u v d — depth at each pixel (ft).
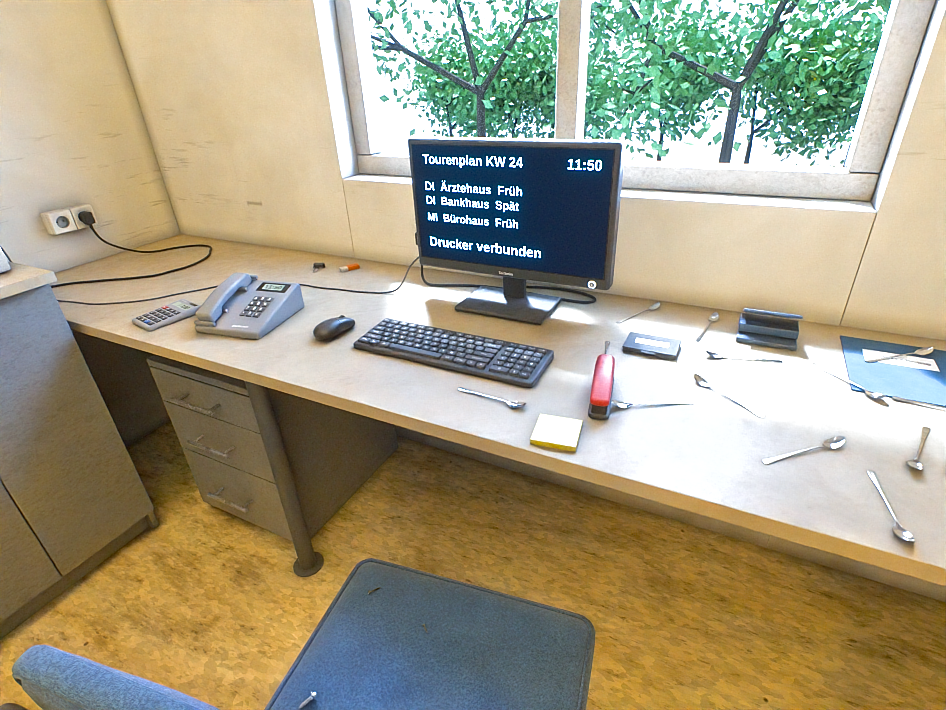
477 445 2.974
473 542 5.306
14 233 5.424
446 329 3.997
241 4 5.012
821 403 3.072
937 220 3.388
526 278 4.228
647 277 4.421
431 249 4.516
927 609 4.474
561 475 5.887
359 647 2.798
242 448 4.839
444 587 3.122
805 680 4.014
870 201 3.764
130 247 6.488
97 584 5.054
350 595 3.117
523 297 4.497
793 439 2.800
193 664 4.326
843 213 3.599
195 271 5.640
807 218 3.708
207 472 5.406
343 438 5.606
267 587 4.944
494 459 6.262
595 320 4.172
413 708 2.565
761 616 4.482
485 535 5.378
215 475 5.352
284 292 4.433
